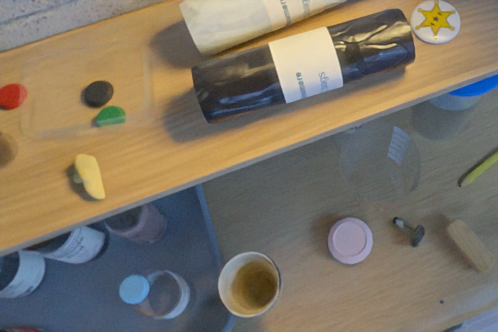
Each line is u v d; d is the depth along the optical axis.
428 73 0.593
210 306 0.879
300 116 0.574
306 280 0.897
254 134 0.566
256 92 0.528
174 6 0.628
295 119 0.572
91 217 0.533
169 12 0.625
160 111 0.576
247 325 0.870
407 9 0.626
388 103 0.579
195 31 0.550
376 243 0.921
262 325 0.870
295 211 0.942
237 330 0.867
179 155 0.557
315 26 0.617
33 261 0.857
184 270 0.901
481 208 0.944
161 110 0.576
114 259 0.908
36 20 0.585
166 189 0.543
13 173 0.549
